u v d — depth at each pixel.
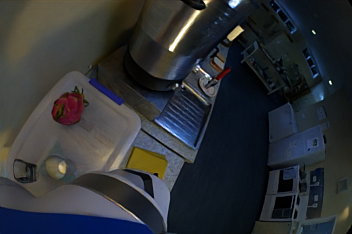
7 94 0.121
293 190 1.521
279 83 3.776
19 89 0.158
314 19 1.170
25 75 0.161
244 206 1.783
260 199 2.051
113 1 0.274
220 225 1.450
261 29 4.185
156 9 0.248
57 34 0.191
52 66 0.246
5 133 0.138
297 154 1.866
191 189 1.494
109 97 0.339
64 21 0.182
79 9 0.194
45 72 0.230
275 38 3.786
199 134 0.668
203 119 0.732
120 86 0.484
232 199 1.720
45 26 0.140
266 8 3.159
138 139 0.532
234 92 2.773
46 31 0.152
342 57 0.775
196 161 1.676
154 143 0.558
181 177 1.498
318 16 0.888
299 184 1.508
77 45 0.293
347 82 0.928
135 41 0.358
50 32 0.165
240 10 0.203
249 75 3.753
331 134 1.455
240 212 1.697
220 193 1.661
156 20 0.268
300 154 1.790
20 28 0.079
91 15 0.249
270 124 3.098
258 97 3.482
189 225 1.281
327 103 1.831
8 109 0.137
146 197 0.067
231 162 1.973
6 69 0.093
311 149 1.571
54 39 0.192
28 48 0.130
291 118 2.435
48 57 0.211
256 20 4.000
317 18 0.992
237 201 1.751
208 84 0.496
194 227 1.293
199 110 0.743
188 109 0.707
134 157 0.484
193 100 0.749
